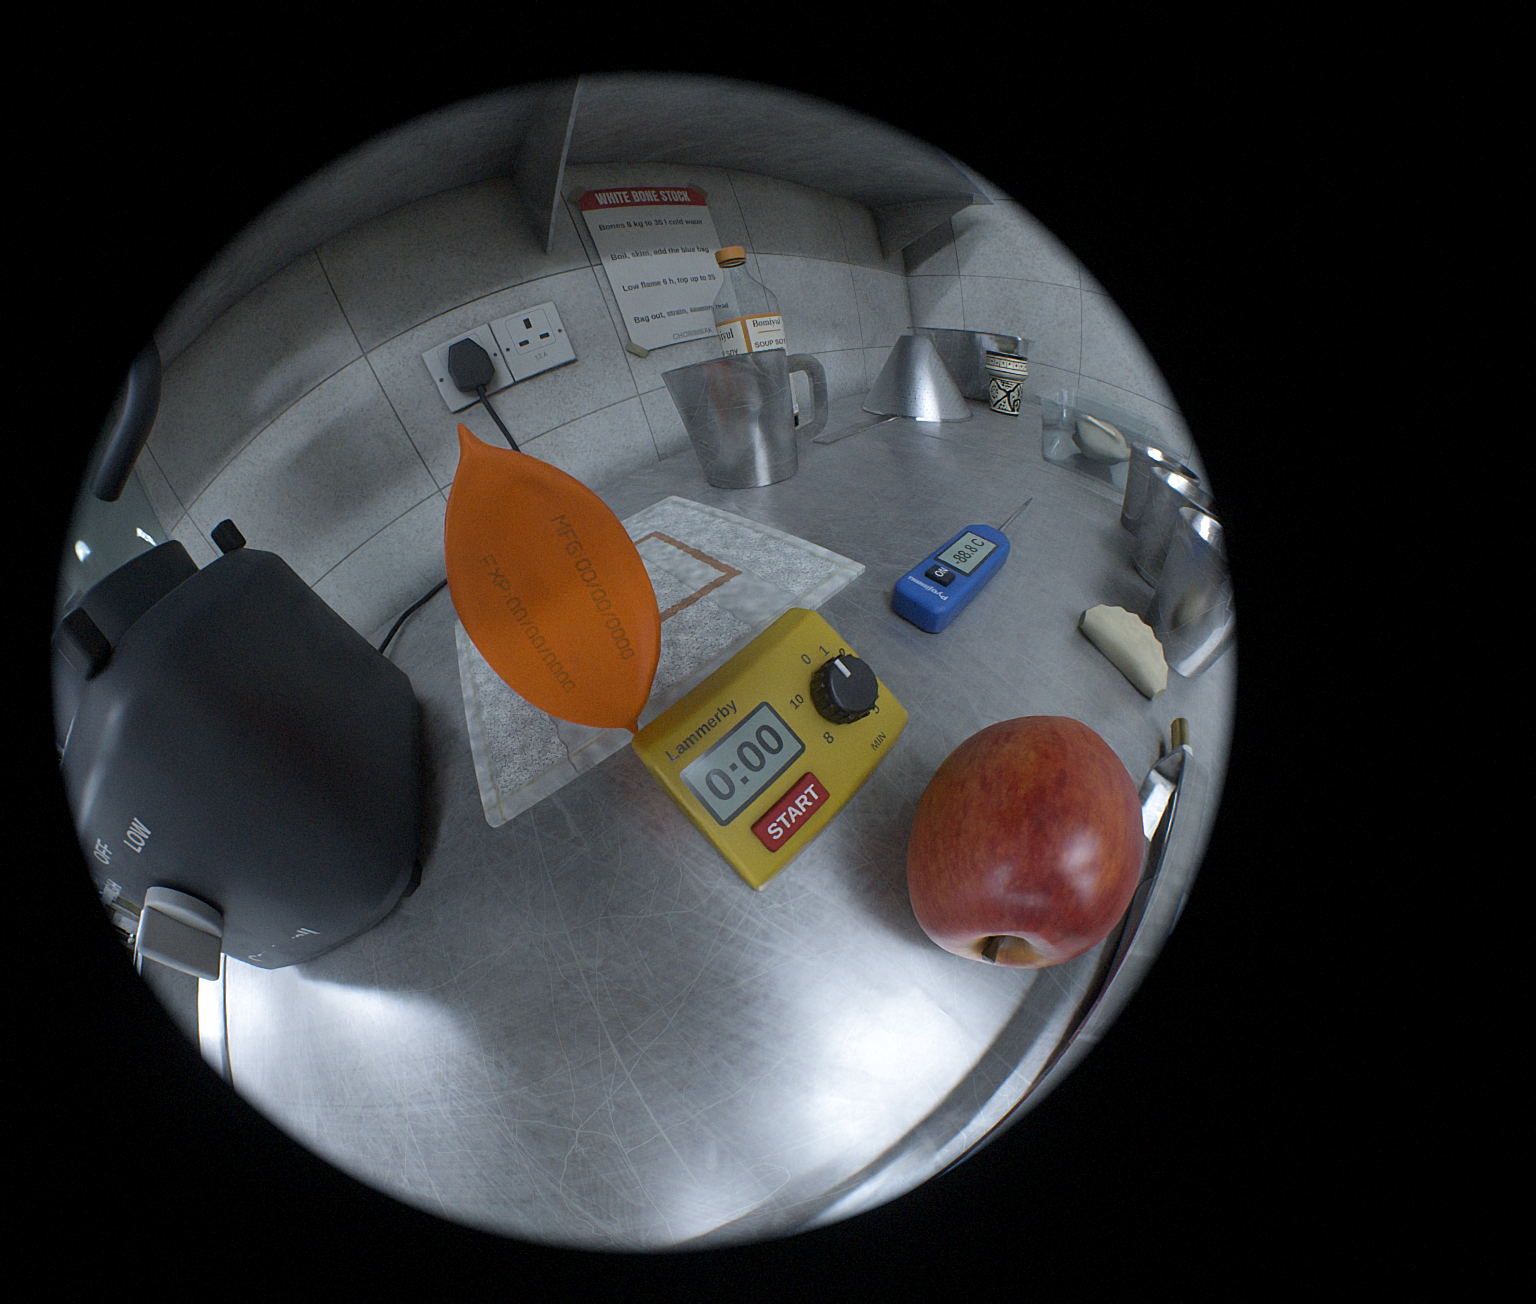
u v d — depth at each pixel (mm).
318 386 222
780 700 110
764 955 87
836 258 361
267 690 95
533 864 133
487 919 119
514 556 93
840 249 349
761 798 99
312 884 88
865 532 215
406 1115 51
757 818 97
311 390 220
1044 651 111
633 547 99
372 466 310
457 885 133
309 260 120
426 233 171
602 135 118
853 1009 65
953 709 117
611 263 282
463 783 174
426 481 354
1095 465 184
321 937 94
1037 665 109
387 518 352
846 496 257
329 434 260
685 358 408
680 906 107
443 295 234
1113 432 141
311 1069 58
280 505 265
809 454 344
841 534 222
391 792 139
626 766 154
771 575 206
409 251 178
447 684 244
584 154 148
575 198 204
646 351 381
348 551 343
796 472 315
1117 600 99
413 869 137
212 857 58
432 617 343
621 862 124
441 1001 94
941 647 138
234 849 65
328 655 147
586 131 107
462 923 119
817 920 89
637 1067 69
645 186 214
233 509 228
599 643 115
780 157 166
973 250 236
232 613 88
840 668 101
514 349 307
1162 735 52
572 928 110
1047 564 139
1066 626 111
